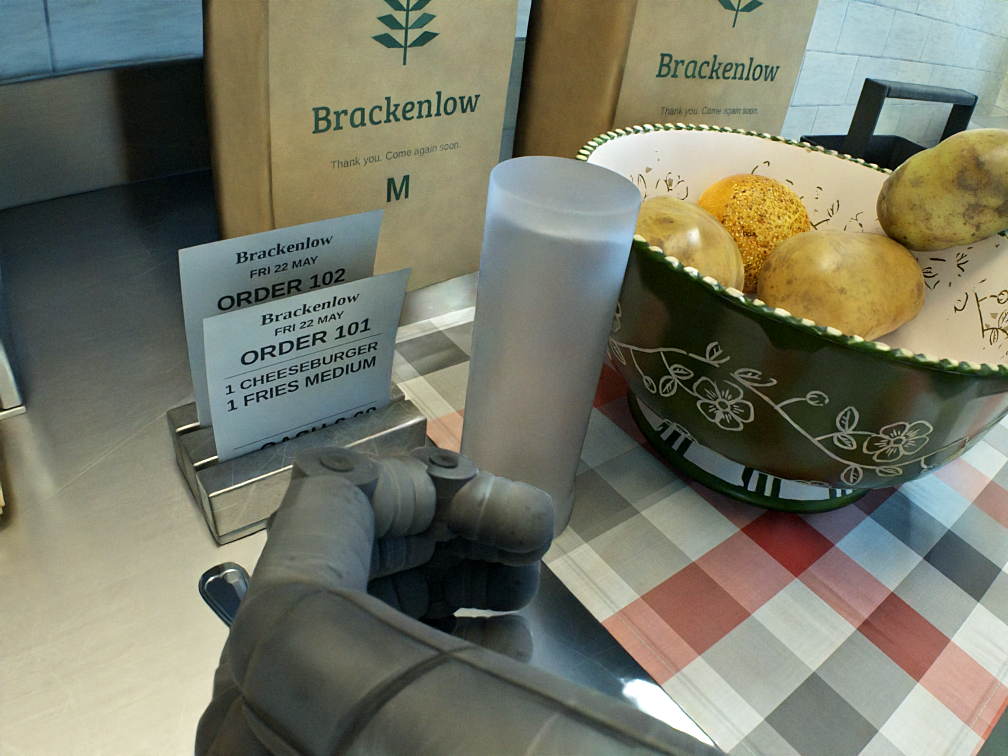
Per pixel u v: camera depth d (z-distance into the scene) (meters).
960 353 0.351
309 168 0.359
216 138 0.400
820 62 1.129
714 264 0.320
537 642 0.260
